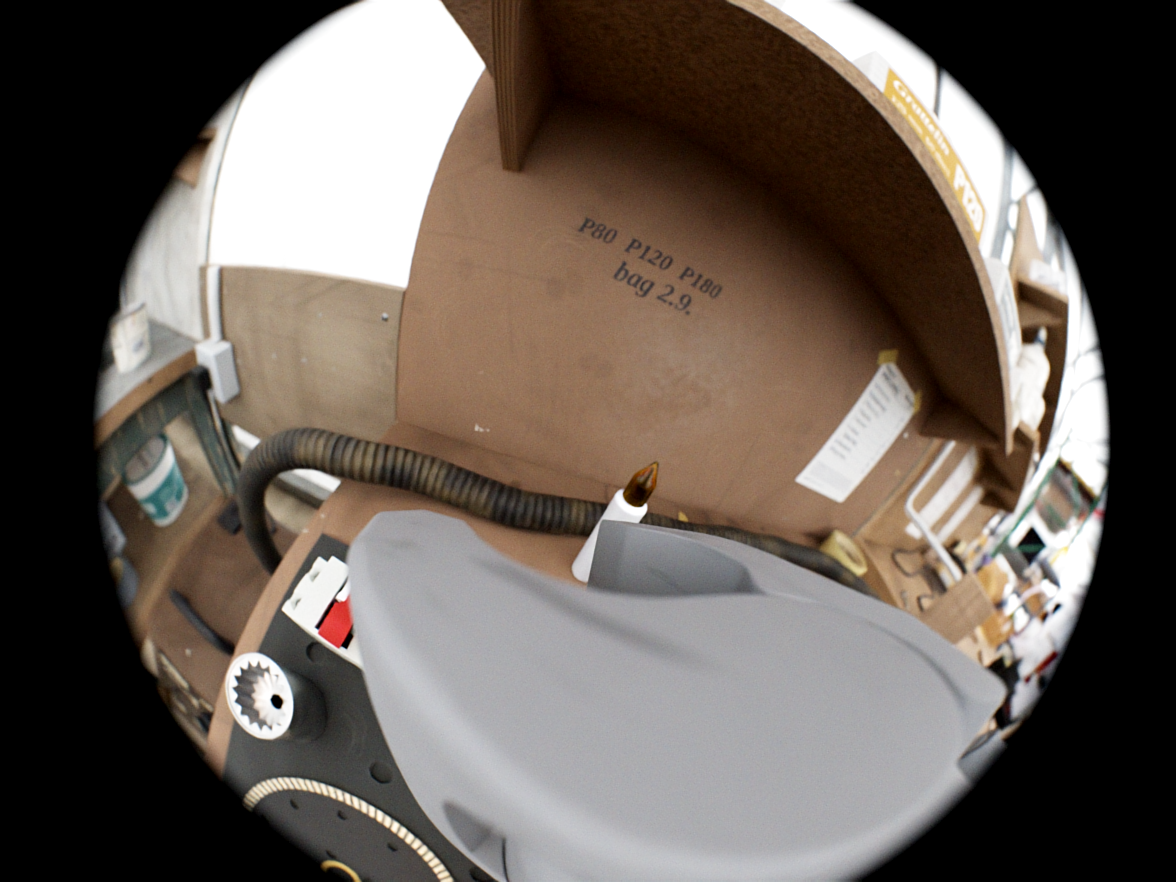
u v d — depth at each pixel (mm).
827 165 88
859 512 401
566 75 91
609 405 276
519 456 308
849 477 346
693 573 71
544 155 150
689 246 194
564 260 201
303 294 183
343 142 260
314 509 829
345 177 321
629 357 249
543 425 287
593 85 100
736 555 62
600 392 268
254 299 165
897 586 353
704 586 67
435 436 284
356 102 196
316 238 390
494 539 220
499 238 187
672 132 138
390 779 57
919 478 362
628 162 155
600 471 322
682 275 208
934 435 272
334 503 172
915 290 134
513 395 267
